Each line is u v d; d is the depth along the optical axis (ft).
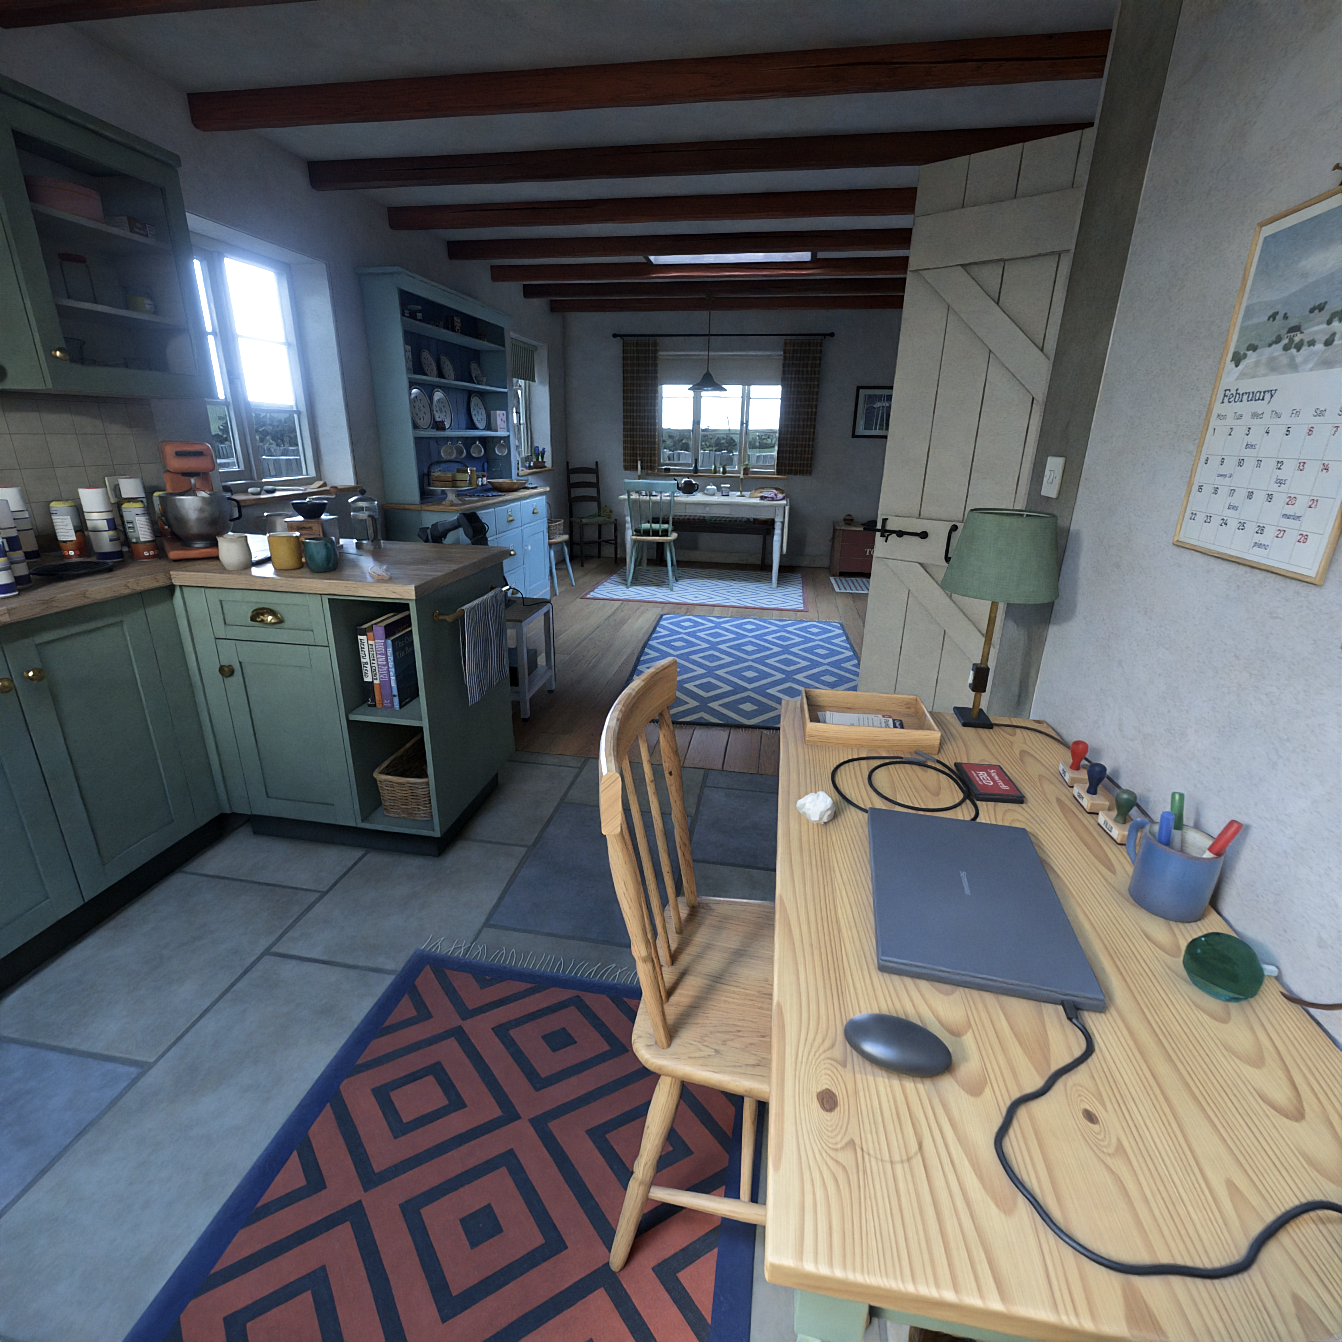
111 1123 4.325
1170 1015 2.273
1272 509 2.693
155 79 7.765
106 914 6.112
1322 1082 2.044
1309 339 2.566
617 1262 3.572
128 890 6.309
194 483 6.723
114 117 7.342
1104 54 6.610
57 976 5.463
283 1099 4.499
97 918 6.031
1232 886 2.788
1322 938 2.331
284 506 10.267
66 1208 3.853
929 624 7.231
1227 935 2.647
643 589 19.188
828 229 13.081
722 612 16.953
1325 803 2.360
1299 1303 1.517
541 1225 3.796
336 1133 4.271
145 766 6.201
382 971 5.588
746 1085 3.044
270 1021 5.086
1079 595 4.395
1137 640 3.655
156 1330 3.328
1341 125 2.513
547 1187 3.987
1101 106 4.603
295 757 6.751
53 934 5.661
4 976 5.312
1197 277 3.356
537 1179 4.029
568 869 6.912
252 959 5.674
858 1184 1.742
